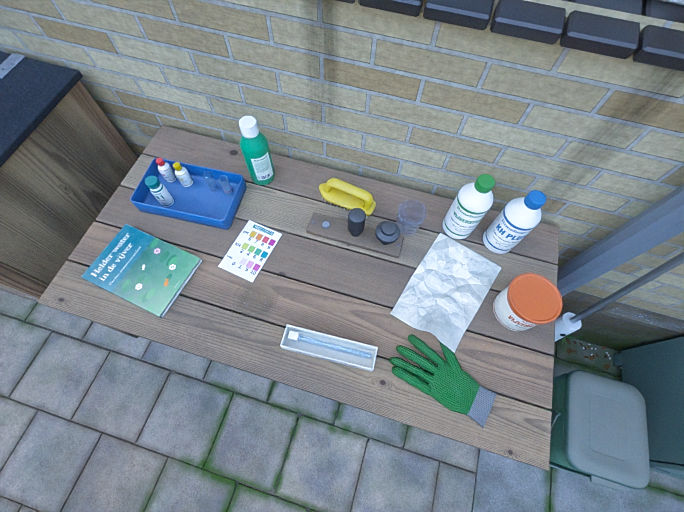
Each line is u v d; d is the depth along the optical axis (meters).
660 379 1.320
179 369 1.531
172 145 1.035
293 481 1.365
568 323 1.281
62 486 1.342
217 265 0.876
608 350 1.605
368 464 1.394
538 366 0.789
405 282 0.868
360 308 0.837
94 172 1.121
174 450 1.401
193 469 1.375
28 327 1.595
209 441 1.417
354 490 1.357
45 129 0.936
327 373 0.773
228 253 0.889
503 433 0.730
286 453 1.414
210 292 0.846
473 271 0.877
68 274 0.858
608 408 1.135
